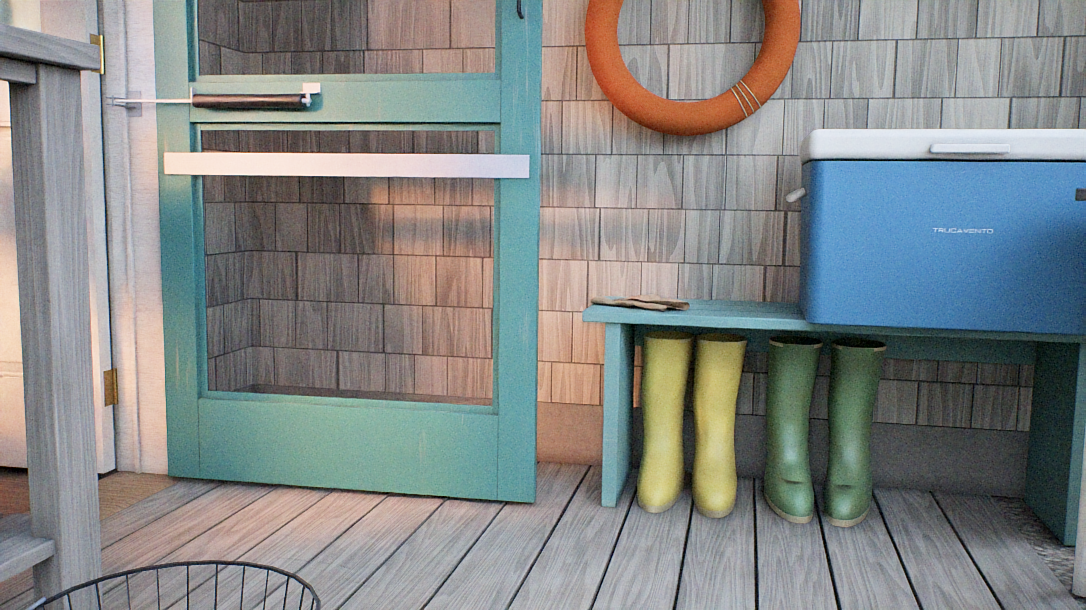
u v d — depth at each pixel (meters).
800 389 2.139
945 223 1.824
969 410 2.257
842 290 1.882
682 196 2.347
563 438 2.469
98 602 1.149
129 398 2.312
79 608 1.177
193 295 2.206
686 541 1.961
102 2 2.217
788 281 2.314
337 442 2.181
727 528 2.007
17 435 2.322
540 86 2.018
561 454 2.475
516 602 1.630
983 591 1.703
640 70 2.335
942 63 2.186
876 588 1.710
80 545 1.174
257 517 2.035
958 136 1.796
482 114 2.035
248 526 1.980
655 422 2.213
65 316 1.133
